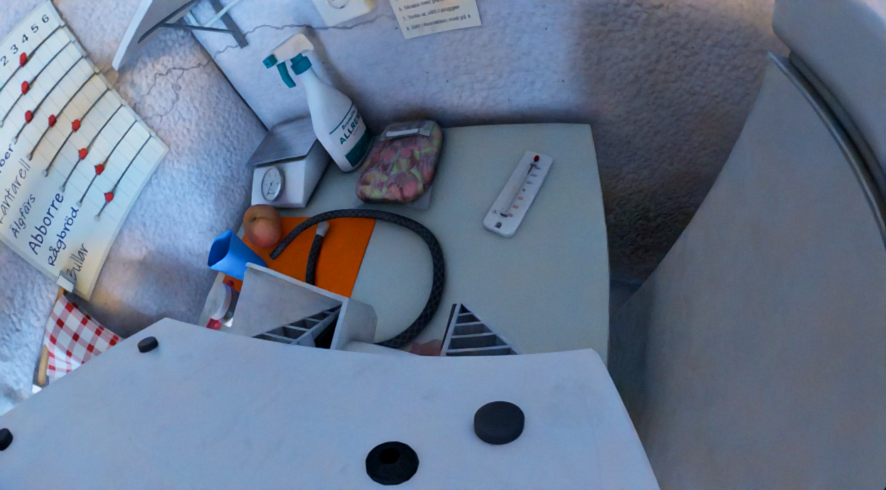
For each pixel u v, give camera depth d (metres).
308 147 0.497
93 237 0.272
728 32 0.201
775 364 0.071
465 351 0.076
